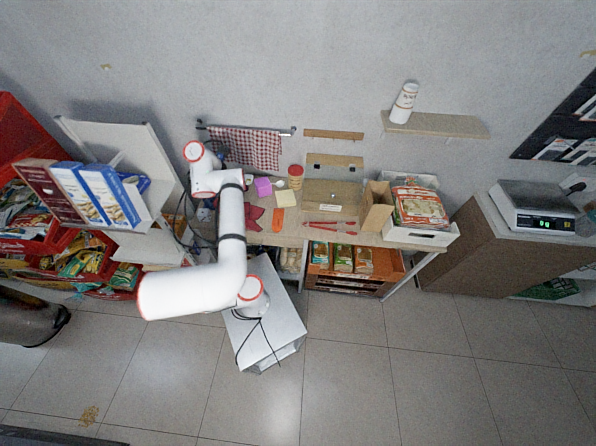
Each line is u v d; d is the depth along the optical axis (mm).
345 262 1395
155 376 1456
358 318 1695
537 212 1070
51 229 1037
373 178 1287
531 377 1486
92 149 916
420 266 1230
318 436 1296
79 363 1492
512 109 918
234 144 1112
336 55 833
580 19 693
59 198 766
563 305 1780
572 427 1338
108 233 1055
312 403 1386
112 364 1492
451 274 1469
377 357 1541
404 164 1188
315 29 779
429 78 861
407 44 786
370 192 1011
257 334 1000
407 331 1645
